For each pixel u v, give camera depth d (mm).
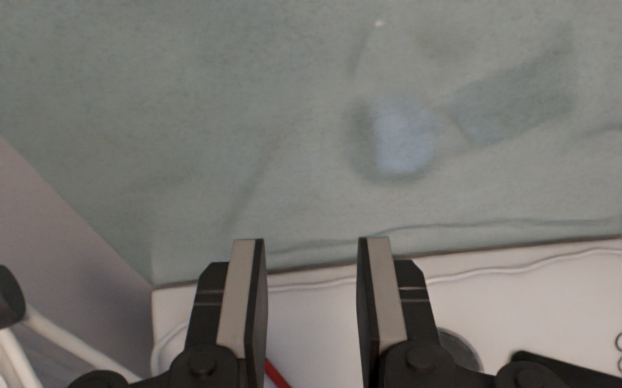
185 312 586
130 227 445
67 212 411
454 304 610
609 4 266
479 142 401
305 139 366
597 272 630
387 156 405
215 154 365
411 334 121
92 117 297
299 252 564
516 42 294
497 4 262
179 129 329
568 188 498
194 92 297
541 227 588
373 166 416
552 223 580
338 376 587
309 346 590
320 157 392
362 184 442
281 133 354
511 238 609
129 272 556
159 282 581
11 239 432
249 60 280
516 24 279
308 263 599
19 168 337
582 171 466
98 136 316
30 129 292
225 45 265
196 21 244
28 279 522
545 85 338
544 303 618
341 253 585
